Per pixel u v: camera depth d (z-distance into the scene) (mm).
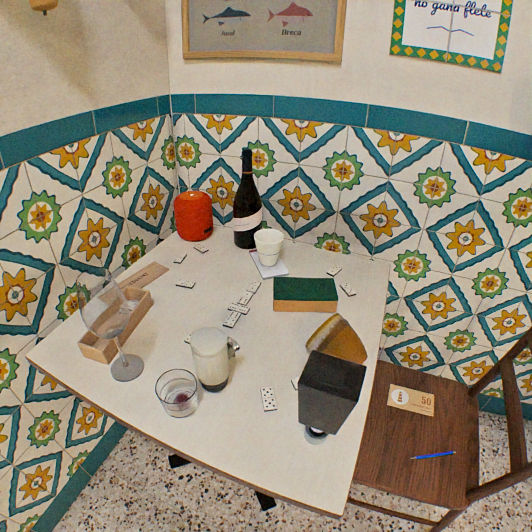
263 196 1088
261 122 952
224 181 1115
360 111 826
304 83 842
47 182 669
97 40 672
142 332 675
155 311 733
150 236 1107
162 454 1100
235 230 946
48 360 589
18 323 659
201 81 946
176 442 469
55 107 631
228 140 1025
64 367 579
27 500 699
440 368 1179
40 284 708
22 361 681
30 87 555
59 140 669
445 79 694
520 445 510
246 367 606
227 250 963
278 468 438
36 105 583
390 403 828
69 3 559
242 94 925
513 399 610
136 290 736
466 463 654
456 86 691
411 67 713
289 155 976
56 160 677
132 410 513
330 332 565
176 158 1138
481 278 928
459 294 989
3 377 629
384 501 941
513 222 800
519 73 605
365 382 572
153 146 1005
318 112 872
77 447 903
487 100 675
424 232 934
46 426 771
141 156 964
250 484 419
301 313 736
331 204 1010
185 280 822
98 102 745
